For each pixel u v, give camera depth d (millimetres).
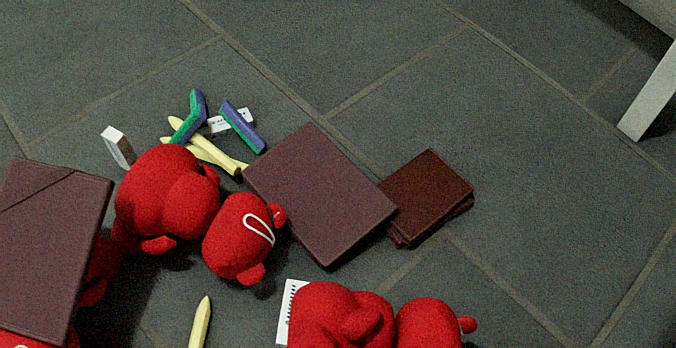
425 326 432
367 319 413
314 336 391
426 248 574
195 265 545
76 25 735
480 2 824
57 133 625
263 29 749
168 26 742
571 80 741
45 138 620
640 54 793
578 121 696
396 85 705
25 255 410
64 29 730
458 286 552
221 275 497
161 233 508
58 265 411
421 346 428
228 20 756
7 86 663
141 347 492
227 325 512
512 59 754
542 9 831
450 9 807
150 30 736
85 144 619
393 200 578
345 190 567
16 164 434
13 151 606
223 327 511
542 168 646
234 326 512
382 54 737
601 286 560
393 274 555
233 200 505
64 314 399
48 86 667
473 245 580
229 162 585
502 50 763
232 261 483
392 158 638
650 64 782
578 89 732
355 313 416
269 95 680
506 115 691
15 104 647
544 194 625
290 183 574
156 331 502
